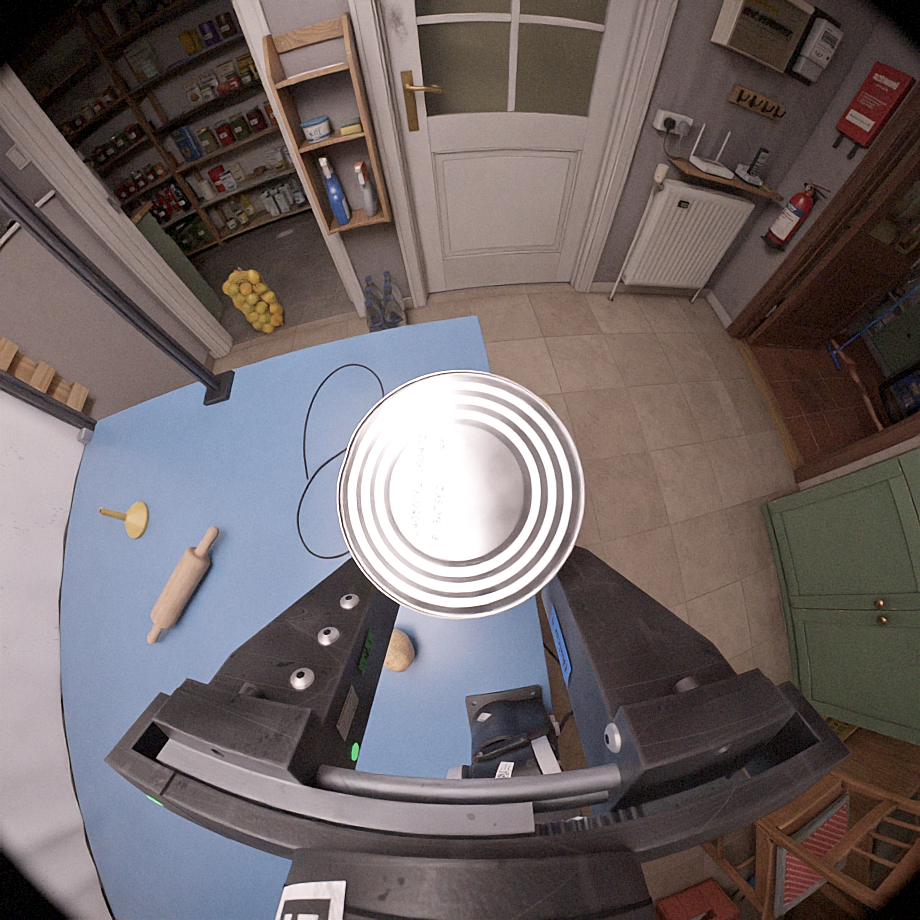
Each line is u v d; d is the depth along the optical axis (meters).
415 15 0.423
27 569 0.272
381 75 0.546
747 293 1.286
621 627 0.070
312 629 0.073
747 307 1.306
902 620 0.426
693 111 0.632
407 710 0.305
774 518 1.035
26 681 0.202
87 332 0.696
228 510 0.394
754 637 0.955
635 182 0.963
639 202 1.055
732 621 0.993
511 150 0.908
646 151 0.823
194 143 1.210
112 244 0.699
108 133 0.885
